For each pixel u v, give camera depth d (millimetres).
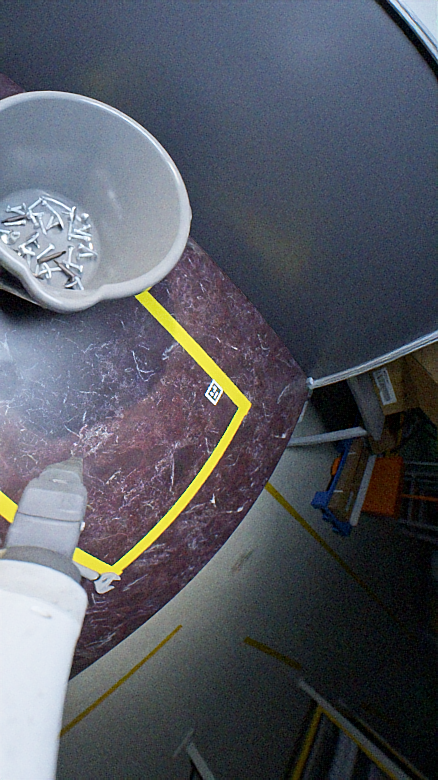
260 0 300
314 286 415
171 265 336
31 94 470
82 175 592
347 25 189
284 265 472
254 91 394
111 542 283
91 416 430
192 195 608
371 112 213
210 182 556
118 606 160
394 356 185
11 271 320
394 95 156
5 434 402
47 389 451
